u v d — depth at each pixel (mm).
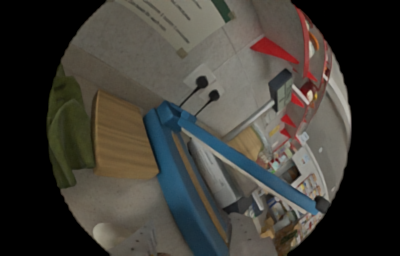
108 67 265
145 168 229
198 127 290
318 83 537
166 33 284
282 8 176
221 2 256
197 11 264
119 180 201
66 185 93
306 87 691
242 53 435
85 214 98
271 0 180
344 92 997
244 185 452
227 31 347
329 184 3173
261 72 558
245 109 743
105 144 183
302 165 5211
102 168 160
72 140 140
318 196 141
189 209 218
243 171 229
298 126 1028
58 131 97
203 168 438
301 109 780
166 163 269
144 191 232
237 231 62
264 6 237
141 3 188
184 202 227
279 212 5079
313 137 3932
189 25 290
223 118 709
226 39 369
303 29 172
